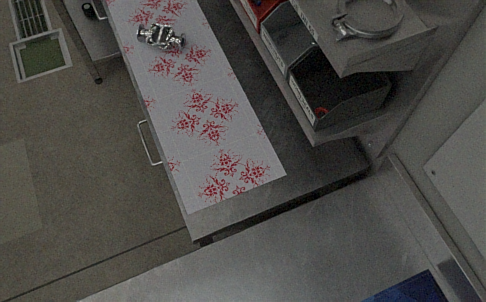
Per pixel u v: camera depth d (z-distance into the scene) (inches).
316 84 34.65
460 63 25.75
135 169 79.00
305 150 41.15
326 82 34.81
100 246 72.40
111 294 35.05
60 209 75.44
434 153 31.52
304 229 37.56
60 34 94.05
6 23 95.54
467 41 24.60
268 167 40.22
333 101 33.96
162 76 45.10
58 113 84.62
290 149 41.20
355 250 36.70
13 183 77.71
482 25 23.19
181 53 46.52
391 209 38.40
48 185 77.54
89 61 81.43
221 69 45.52
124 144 81.41
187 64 45.83
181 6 49.73
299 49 36.40
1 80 88.33
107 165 79.38
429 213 34.14
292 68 33.27
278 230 37.52
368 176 43.60
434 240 34.31
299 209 38.41
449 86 27.40
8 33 94.19
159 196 76.55
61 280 69.83
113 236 73.20
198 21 48.65
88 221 74.42
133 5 49.81
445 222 33.44
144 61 46.02
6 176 78.35
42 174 78.55
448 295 35.00
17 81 88.21
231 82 44.73
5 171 78.82
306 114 33.11
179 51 46.65
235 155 40.80
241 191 39.11
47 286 69.40
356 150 41.15
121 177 78.26
